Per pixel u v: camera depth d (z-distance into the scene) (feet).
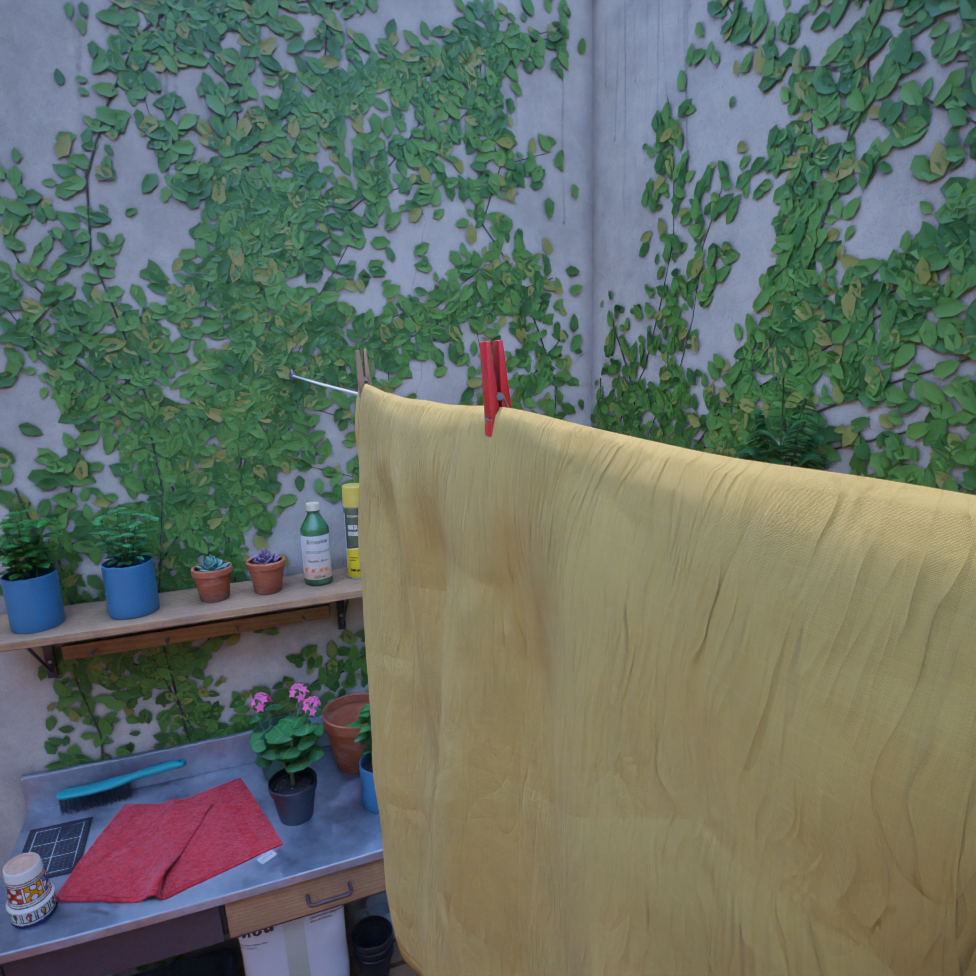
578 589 0.905
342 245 4.963
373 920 5.636
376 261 5.071
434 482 1.526
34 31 3.935
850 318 3.472
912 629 0.472
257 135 4.570
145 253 4.444
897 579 0.491
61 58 4.025
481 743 1.432
